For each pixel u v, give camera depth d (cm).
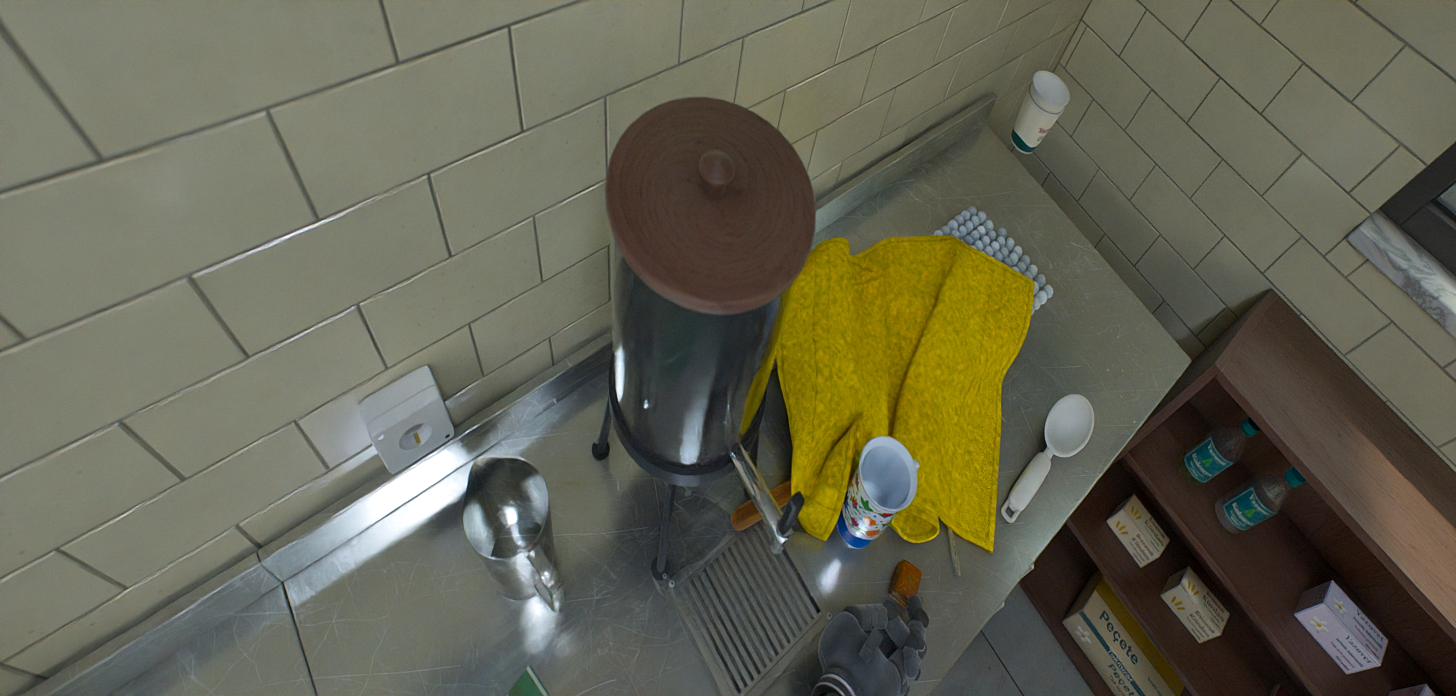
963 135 142.3
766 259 54.8
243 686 74.4
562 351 94.5
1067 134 168.3
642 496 93.3
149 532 65.2
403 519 85.7
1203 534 145.2
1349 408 128.3
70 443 54.6
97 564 63.6
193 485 65.2
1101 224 168.8
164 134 45.3
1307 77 124.5
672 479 74.0
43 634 64.6
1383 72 116.0
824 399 93.5
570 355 94.4
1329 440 123.5
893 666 77.9
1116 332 125.6
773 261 54.9
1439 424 126.2
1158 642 162.6
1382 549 114.3
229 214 51.3
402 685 77.3
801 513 92.2
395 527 85.1
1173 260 156.6
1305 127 127.3
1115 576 168.4
